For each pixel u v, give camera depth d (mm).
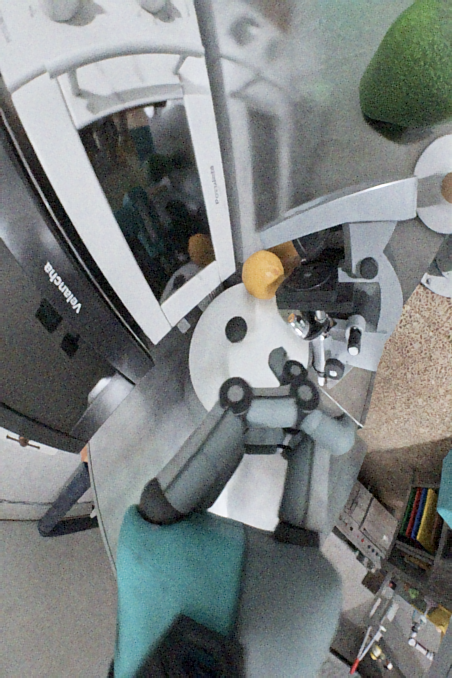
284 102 65
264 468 262
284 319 225
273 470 255
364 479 1256
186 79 62
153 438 347
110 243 124
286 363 78
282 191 143
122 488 275
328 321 165
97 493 264
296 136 85
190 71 56
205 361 259
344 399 281
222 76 68
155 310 218
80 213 83
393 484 727
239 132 121
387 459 769
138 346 201
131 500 257
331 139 64
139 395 433
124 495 265
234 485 256
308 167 100
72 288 100
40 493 317
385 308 86
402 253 65
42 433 103
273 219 182
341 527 987
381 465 870
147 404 409
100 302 132
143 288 185
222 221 224
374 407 796
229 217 248
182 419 363
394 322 82
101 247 118
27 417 82
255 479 254
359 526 876
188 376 339
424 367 337
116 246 131
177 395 405
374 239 61
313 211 72
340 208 59
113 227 118
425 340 308
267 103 75
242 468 273
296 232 90
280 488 231
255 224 214
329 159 78
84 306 118
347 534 883
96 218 99
